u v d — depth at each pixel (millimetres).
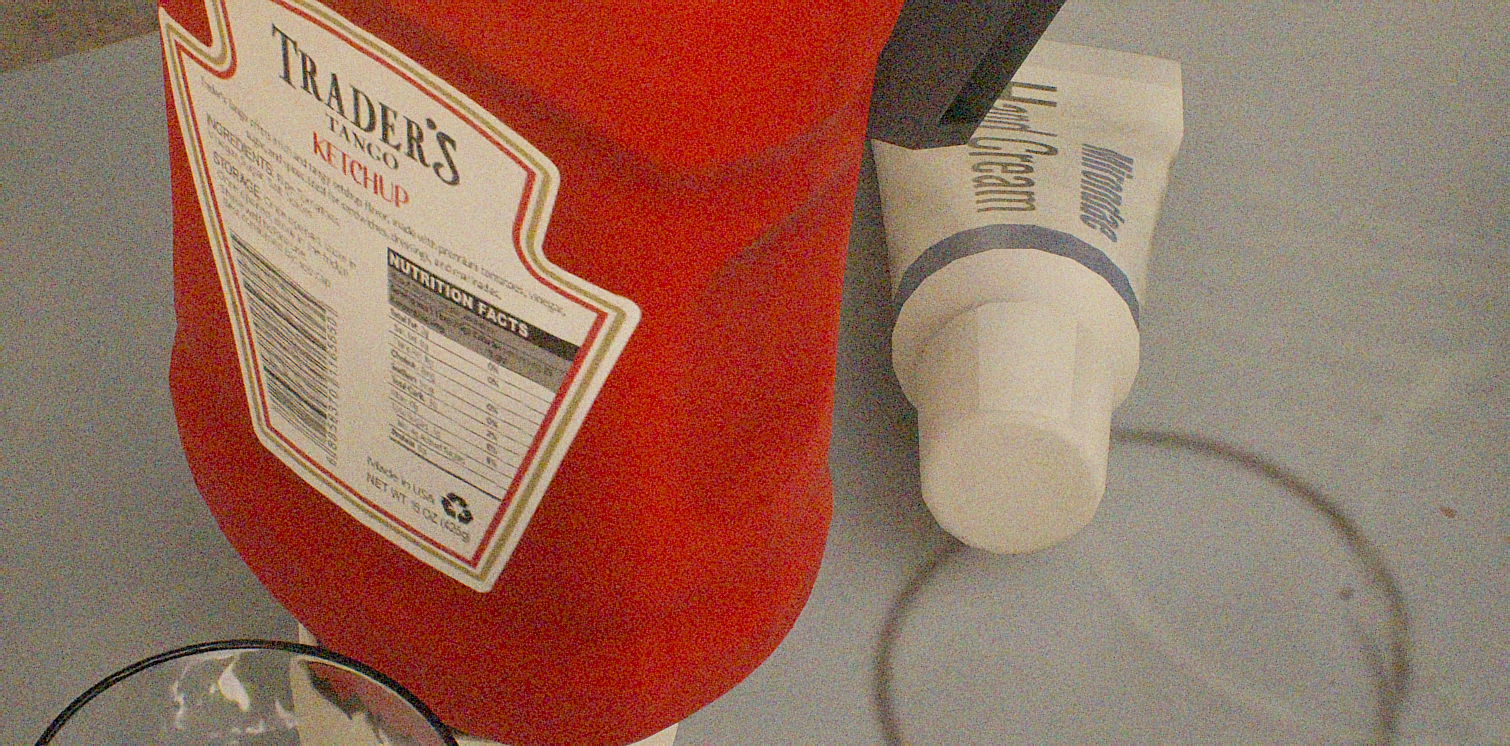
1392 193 575
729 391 418
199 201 434
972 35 410
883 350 547
